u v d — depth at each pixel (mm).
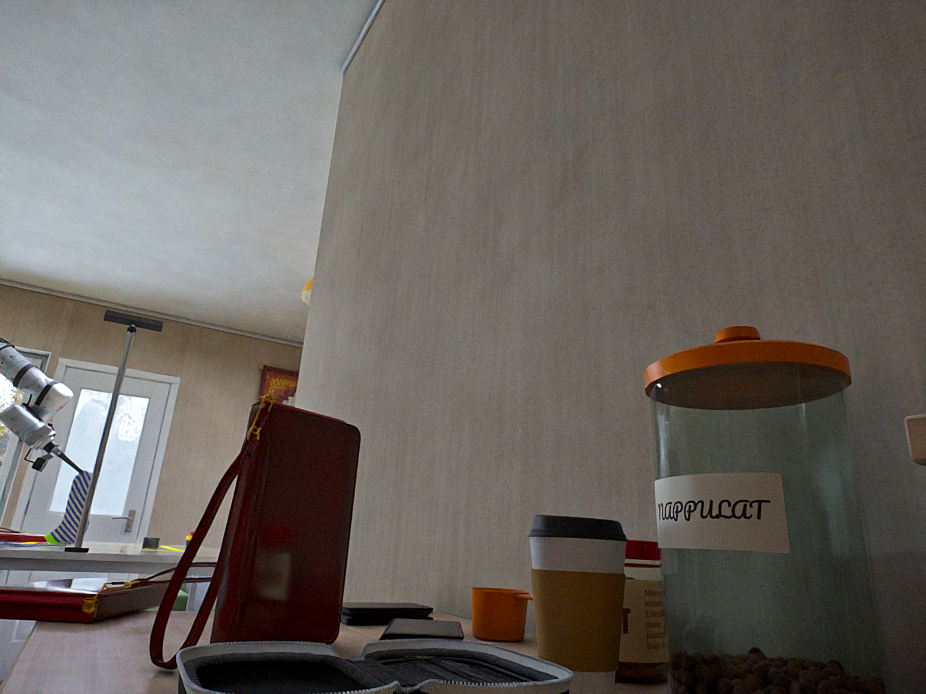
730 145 558
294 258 3615
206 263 3747
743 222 527
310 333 1755
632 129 685
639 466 570
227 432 4687
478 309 909
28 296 4228
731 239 534
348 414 1316
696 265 562
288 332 4915
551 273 763
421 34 1445
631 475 576
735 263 525
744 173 537
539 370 741
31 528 3927
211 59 2137
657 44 679
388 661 369
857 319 426
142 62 2168
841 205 453
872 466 397
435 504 895
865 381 412
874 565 384
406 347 1117
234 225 3270
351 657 350
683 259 578
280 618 468
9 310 4149
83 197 3077
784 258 485
